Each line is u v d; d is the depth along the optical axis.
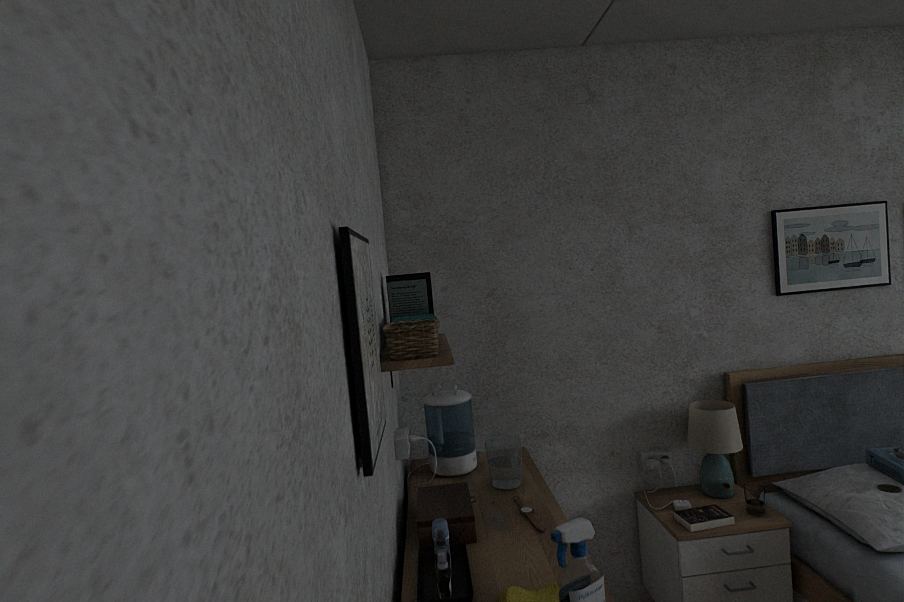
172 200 0.314
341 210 1.009
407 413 2.256
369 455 0.898
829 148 2.323
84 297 0.225
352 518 0.817
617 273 2.287
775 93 2.296
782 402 2.259
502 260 2.252
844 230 2.325
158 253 0.292
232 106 0.438
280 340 0.514
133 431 0.252
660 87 2.262
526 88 2.226
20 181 0.195
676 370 2.324
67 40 0.230
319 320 0.708
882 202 2.331
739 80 2.283
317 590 0.566
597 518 2.331
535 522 1.548
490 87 2.216
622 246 2.283
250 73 0.498
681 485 2.350
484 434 2.281
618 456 2.325
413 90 2.196
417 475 2.004
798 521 2.037
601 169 2.262
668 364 2.320
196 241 0.343
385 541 1.217
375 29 1.916
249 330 0.428
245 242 0.438
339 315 0.873
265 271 0.486
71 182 0.223
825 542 1.895
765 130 2.301
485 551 1.422
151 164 0.293
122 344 0.249
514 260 2.256
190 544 0.297
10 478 0.178
